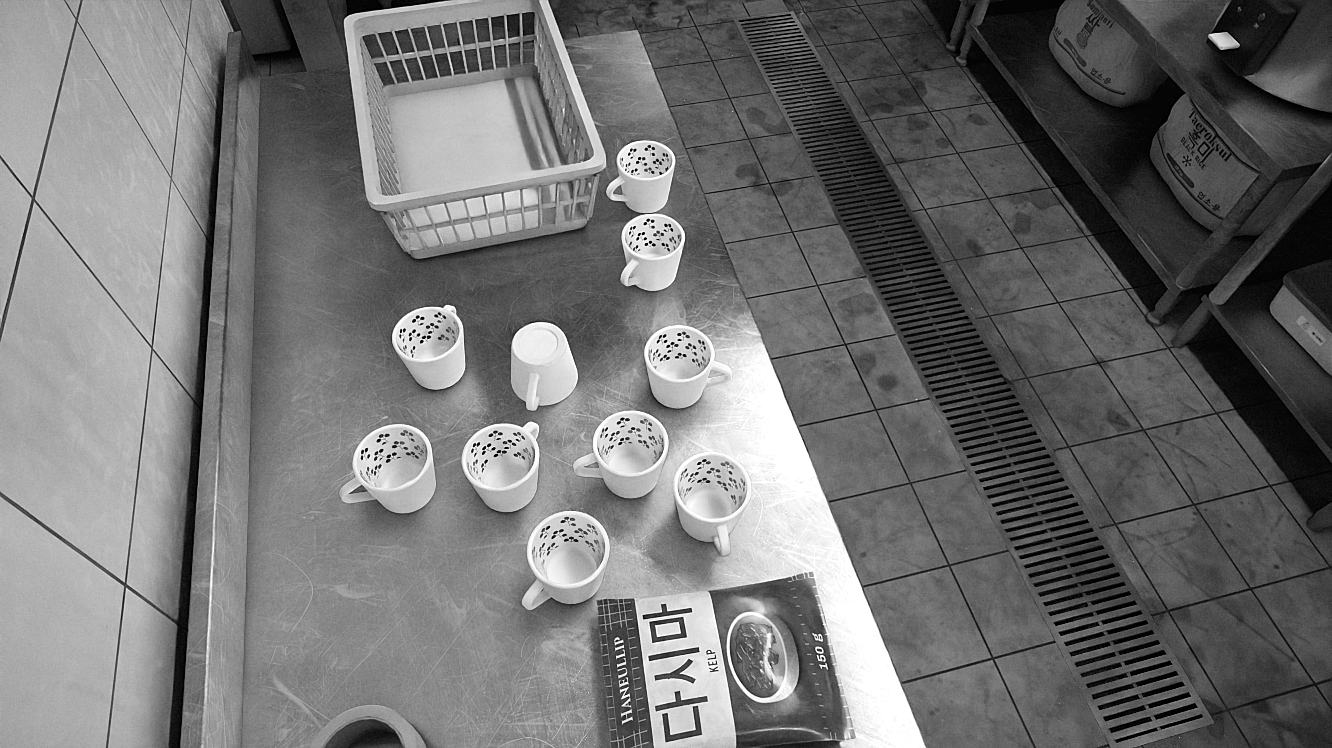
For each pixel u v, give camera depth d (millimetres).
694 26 2883
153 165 925
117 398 741
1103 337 2146
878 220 2373
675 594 855
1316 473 1932
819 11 2954
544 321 1053
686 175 1213
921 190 2442
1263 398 2049
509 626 832
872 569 1771
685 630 789
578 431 963
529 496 893
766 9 2953
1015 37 2635
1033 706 1620
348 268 1095
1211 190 2100
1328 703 1637
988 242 2328
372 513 898
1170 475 1919
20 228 642
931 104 2671
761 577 868
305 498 906
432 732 774
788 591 826
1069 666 1665
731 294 1086
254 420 960
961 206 2408
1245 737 1597
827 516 909
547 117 1272
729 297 1083
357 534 884
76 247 721
